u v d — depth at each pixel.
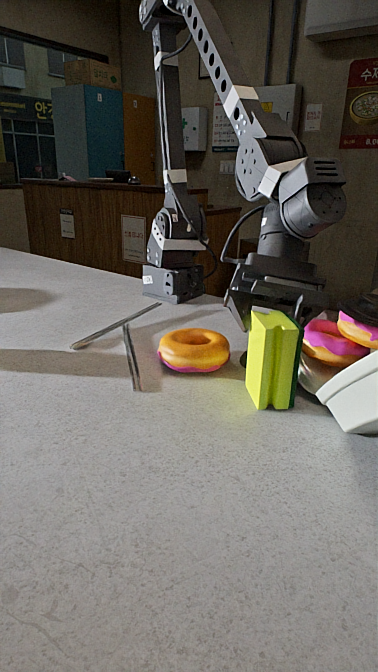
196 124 3.906
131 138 4.106
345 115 3.294
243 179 0.563
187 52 3.911
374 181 3.309
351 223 3.496
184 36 3.884
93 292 0.926
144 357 0.622
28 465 0.396
